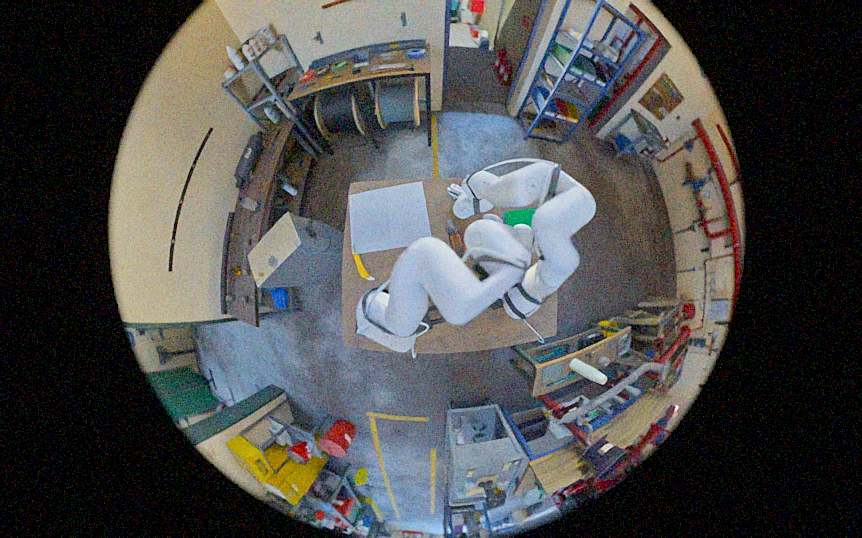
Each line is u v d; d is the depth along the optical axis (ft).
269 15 1.397
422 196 2.936
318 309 4.897
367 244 2.771
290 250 2.604
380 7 2.393
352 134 6.468
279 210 5.050
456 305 0.838
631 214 5.334
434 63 4.458
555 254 0.900
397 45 3.469
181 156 1.431
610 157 6.110
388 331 1.218
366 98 5.096
